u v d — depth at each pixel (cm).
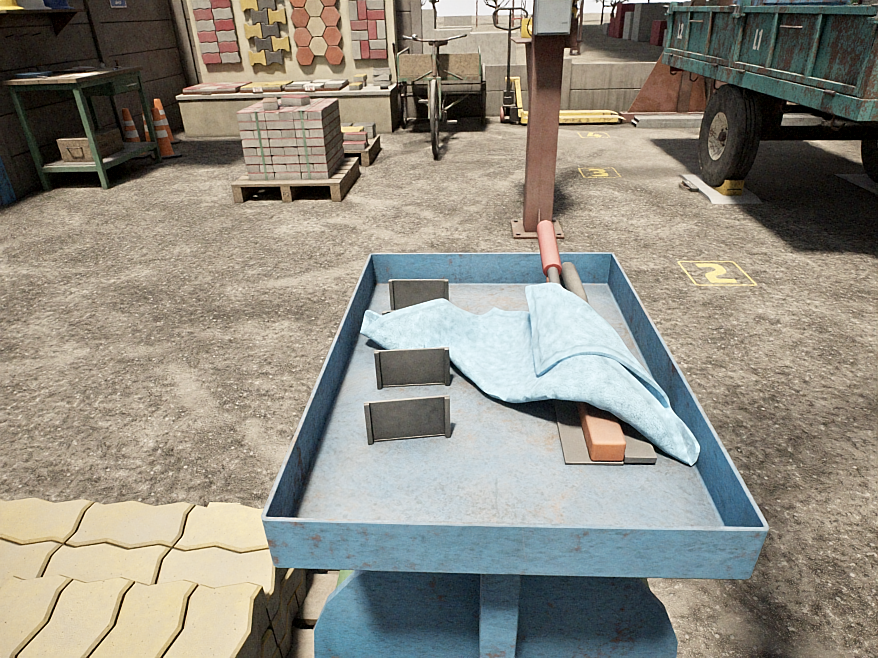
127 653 86.7
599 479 56.2
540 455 59.5
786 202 391.2
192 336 247.4
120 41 585.4
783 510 154.6
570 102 713.4
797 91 294.2
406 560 47.0
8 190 436.7
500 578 56.6
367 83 688.6
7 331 255.7
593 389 57.5
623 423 63.6
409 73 590.2
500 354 75.3
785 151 524.6
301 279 297.3
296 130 403.1
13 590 96.7
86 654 86.9
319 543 46.6
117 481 170.9
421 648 77.5
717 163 406.6
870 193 405.8
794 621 126.6
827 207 380.0
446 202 408.6
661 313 255.1
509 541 45.3
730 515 49.5
